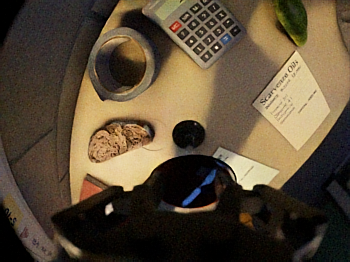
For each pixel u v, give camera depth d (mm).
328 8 190
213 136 295
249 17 204
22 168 97
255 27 213
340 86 282
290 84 261
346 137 1479
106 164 296
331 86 279
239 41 222
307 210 54
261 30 215
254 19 206
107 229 62
